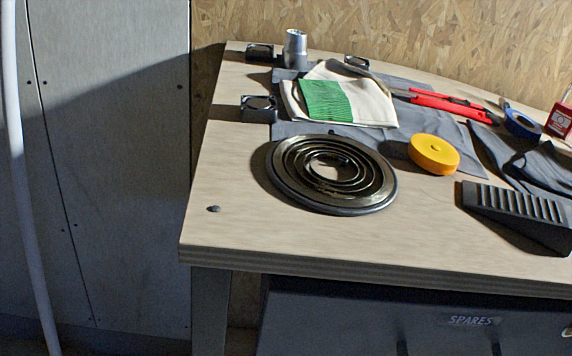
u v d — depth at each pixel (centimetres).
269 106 37.7
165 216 80.1
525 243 27.6
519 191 32.3
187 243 27.6
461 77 51.0
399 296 30.9
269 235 28.0
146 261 89.6
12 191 80.6
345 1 47.7
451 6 43.4
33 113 67.4
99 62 59.7
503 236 28.1
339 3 48.1
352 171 33.1
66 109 66.3
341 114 38.0
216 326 36.9
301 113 38.2
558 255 26.6
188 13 52.9
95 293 100.0
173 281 92.9
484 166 35.0
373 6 47.2
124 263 91.0
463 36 46.1
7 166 76.2
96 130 68.6
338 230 28.3
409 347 34.5
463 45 47.1
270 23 52.3
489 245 27.4
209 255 28.0
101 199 79.2
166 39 56.1
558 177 33.8
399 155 34.8
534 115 47.4
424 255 26.7
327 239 27.7
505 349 33.4
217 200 30.4
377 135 37.2
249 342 98.5
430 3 44.1
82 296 101.6
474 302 30.2
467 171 34.0
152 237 84.4
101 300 101.6
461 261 26.3
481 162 35.5
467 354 34.5
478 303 30.1
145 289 96.2
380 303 30.9
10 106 51.9
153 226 82.3
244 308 96.3
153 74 60.4
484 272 25.5
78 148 71.6
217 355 40.3
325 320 33.1
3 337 122.9
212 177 32.3
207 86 60.8
